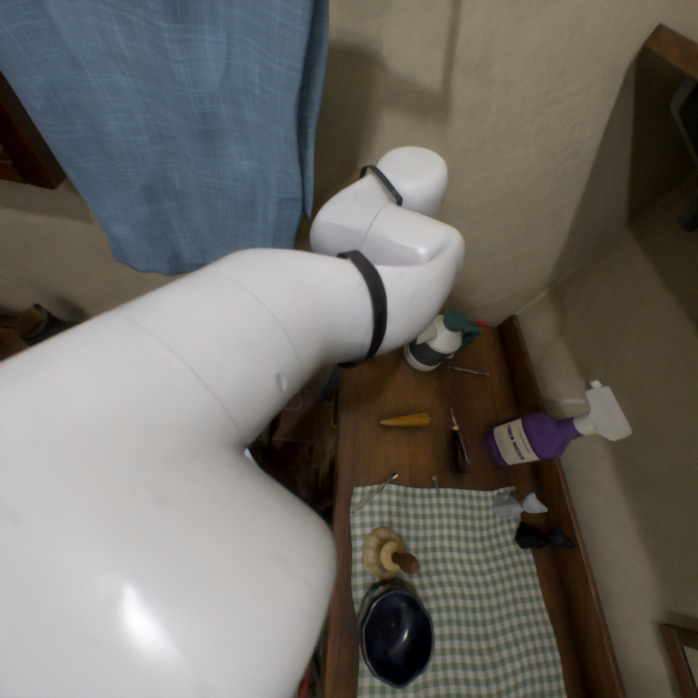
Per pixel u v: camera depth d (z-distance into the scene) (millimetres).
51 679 52
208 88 237
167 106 248
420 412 690
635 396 533
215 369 102
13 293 881
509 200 554
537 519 633
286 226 351
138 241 377
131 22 203
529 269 708
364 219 233
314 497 1329
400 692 441
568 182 517
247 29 207
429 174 255
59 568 58
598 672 485
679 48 302
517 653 500
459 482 631
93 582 58
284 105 242
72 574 58
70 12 193
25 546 58
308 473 1372
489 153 482
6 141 425
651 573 466
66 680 52
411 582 517
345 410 646
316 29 220
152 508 70
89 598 57
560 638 531
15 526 59
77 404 76
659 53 322
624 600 495
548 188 529
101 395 80
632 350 550
